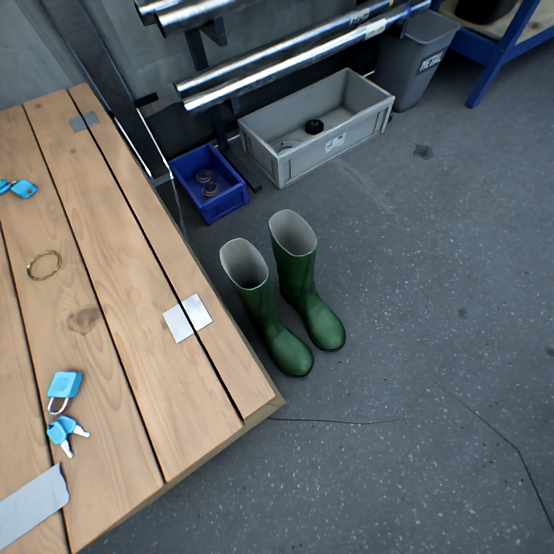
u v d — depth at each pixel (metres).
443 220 1.039
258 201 1.131
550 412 0.744
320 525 0.666
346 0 1.140
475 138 1.225
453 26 1.106
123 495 0.346
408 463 0.710
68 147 0.657
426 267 0.955
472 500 0.672
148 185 0.585
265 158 1.118
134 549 0.669
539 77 1.387
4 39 0.719
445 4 1.276
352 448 0.732
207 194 1.130
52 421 0.389
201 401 0.389
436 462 0.708
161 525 0.685
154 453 0.368
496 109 1.302
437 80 1.432
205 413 0.382
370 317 0.888
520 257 0.952
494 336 0.839
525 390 0.770
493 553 0.631
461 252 0.974
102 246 0.520
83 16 0.748
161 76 0.972
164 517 0.691
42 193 0.593
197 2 0.682
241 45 1.037
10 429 0.388
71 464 0.364
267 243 1.037
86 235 0.534
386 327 0.870
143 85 0.950
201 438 0.368
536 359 0.804
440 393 0.778
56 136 0.678
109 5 0.775
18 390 0.411
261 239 1.046
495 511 0.662
